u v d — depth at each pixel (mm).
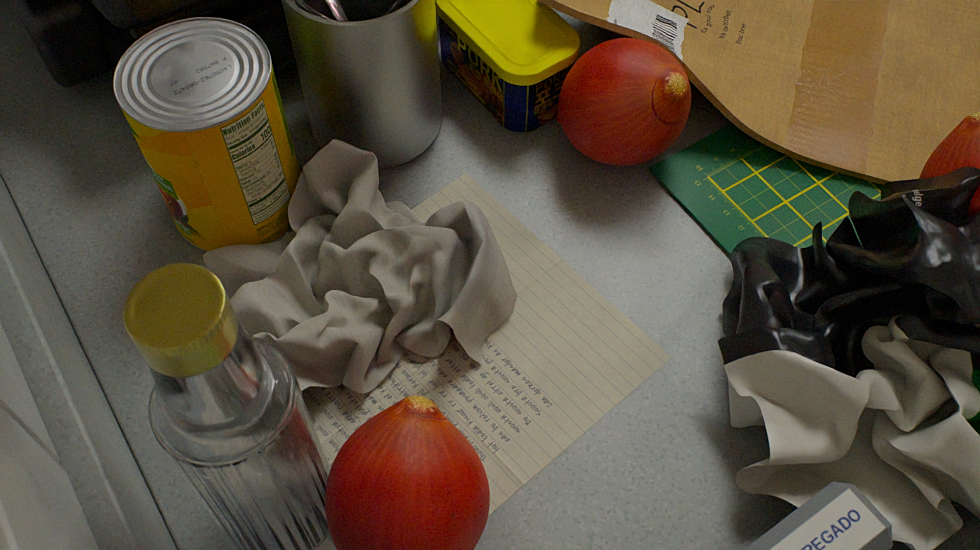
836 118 573
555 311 509
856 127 569
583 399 481
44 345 384
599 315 507
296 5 475
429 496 382
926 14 626
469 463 399
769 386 444
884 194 516
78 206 547
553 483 457
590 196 551
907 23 620
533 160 565
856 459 463
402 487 380
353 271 494
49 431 363
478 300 477
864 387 417
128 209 546
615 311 509
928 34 615
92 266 525
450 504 385
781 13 626
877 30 616
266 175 492
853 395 417
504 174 560
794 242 530
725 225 536
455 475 390
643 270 523
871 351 468
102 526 344
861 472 458
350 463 392
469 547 401
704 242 533
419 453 387
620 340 499
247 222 509
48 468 325
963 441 416
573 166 563
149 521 401
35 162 565
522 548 441
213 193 483
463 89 596
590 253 529
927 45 609
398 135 540
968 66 599
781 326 454
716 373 489
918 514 441
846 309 479
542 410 478
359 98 510
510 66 538
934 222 436
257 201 500
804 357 427
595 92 508
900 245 454
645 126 508
